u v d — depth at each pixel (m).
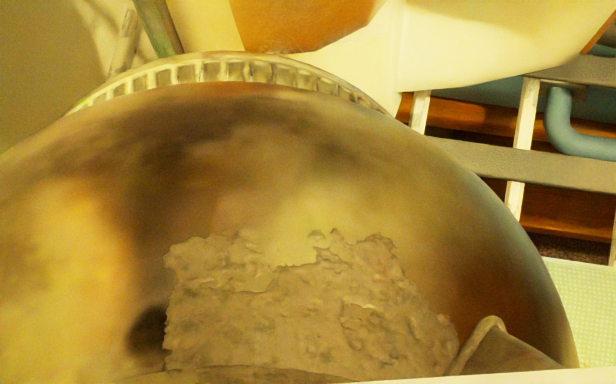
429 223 0.126
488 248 0.130
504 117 0.924
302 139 0.128
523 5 0.437
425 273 0.122
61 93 0.714
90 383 0.109
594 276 0.424
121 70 0.488
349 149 0.129
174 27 0.392
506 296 0.128
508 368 0.113
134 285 0.115
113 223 0.120
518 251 0.136
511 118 0.923
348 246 0.120
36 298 0.117
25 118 0.671
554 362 0.112
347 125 0.133
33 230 0.123
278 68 0.167
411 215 0.126
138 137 0.128
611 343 0.415
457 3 0.449
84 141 0.130
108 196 0.122
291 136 0.128
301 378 0.107
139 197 0.121
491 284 0.127
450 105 0.932
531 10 0.434
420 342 0.116
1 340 0.116
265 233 0.118
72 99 0.731
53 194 0.125
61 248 0.120
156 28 0.383
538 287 0.135
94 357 0.111
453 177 0.135
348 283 0.117
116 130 0.130
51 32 0.688
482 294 0.125
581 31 0.421
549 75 0.466
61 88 0.713
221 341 0.110
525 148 0.461
